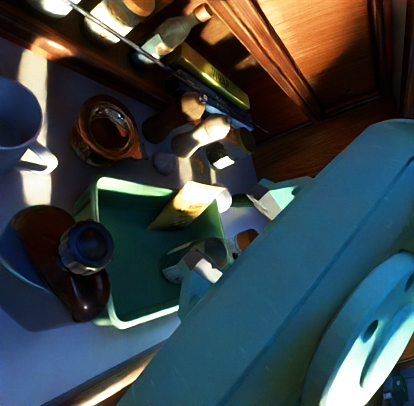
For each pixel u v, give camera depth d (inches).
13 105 3.20
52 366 3.22
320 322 2.45
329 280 2.84
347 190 3.82
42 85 4.94
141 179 11.42
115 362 5.77
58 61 5.59
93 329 5.50
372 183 3.84
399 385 107.73
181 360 2.06
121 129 9.34
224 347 2.20
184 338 2.28
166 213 11.01
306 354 2.19
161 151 12.99
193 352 2.15
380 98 27.79
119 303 7.33
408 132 4.65
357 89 26.82
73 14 5.90
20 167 3.67
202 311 2.57
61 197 5.80
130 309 7.80
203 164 18.16
